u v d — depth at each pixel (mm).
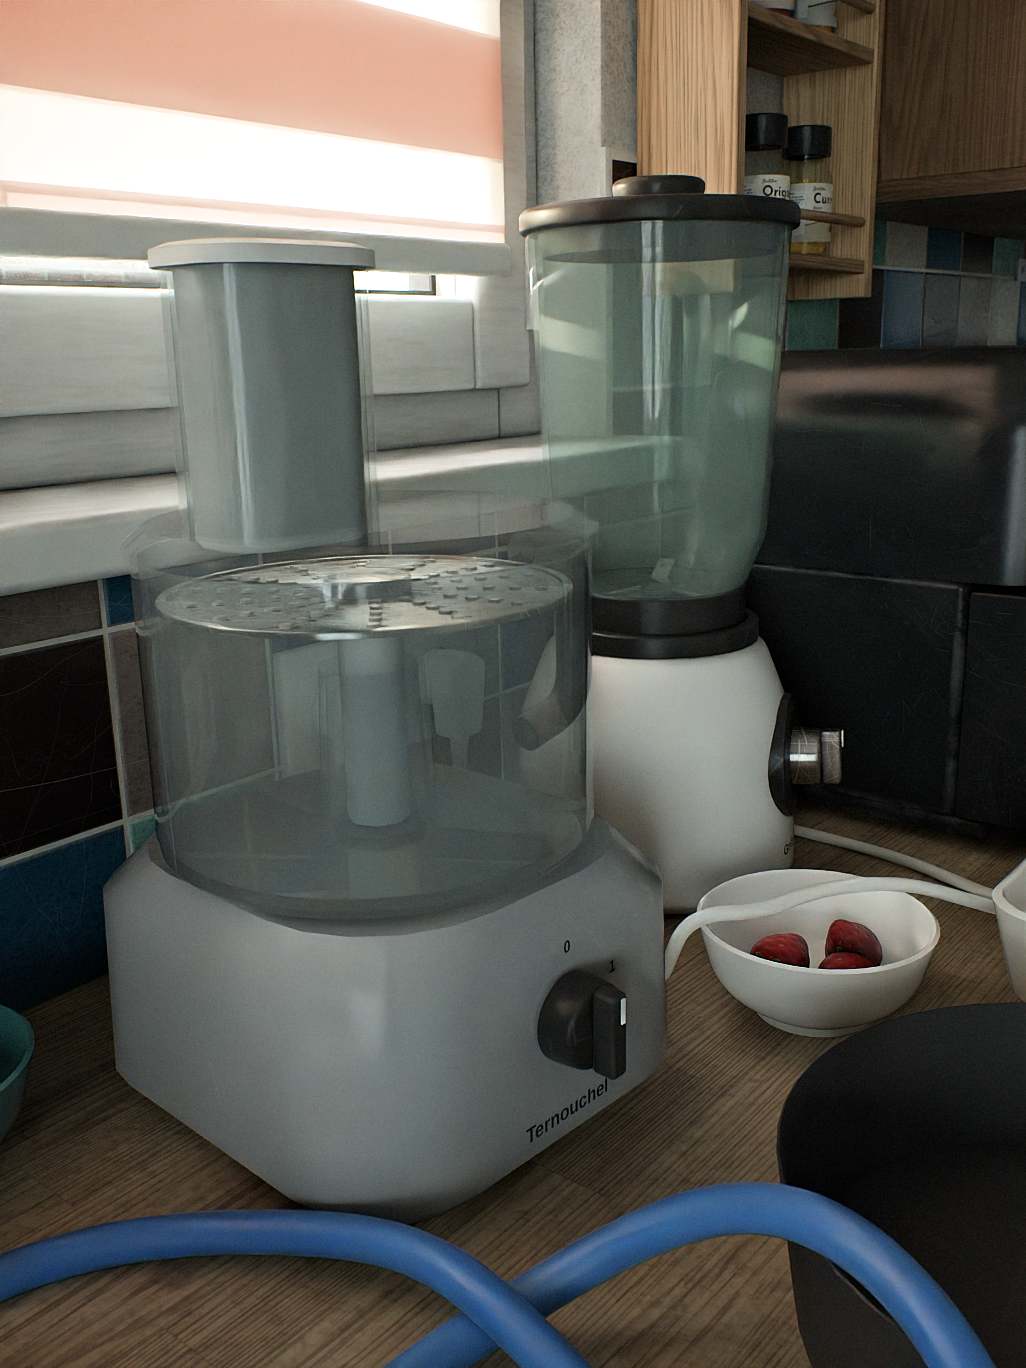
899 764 817
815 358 825
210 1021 482
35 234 591
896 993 570
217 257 420
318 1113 447
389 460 781
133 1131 534
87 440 680
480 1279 397
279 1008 447
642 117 911
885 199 1092
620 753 688
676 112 893
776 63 1008
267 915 468
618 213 622
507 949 465
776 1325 421
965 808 793
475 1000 449
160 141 640
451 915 465
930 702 795
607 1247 405
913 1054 498
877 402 780
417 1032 439
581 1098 503
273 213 700
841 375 797
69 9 593
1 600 592
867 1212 470
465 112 805
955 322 1434
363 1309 432
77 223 606
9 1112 491
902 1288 332
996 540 748
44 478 664
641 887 523
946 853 804
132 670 653
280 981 450
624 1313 428
